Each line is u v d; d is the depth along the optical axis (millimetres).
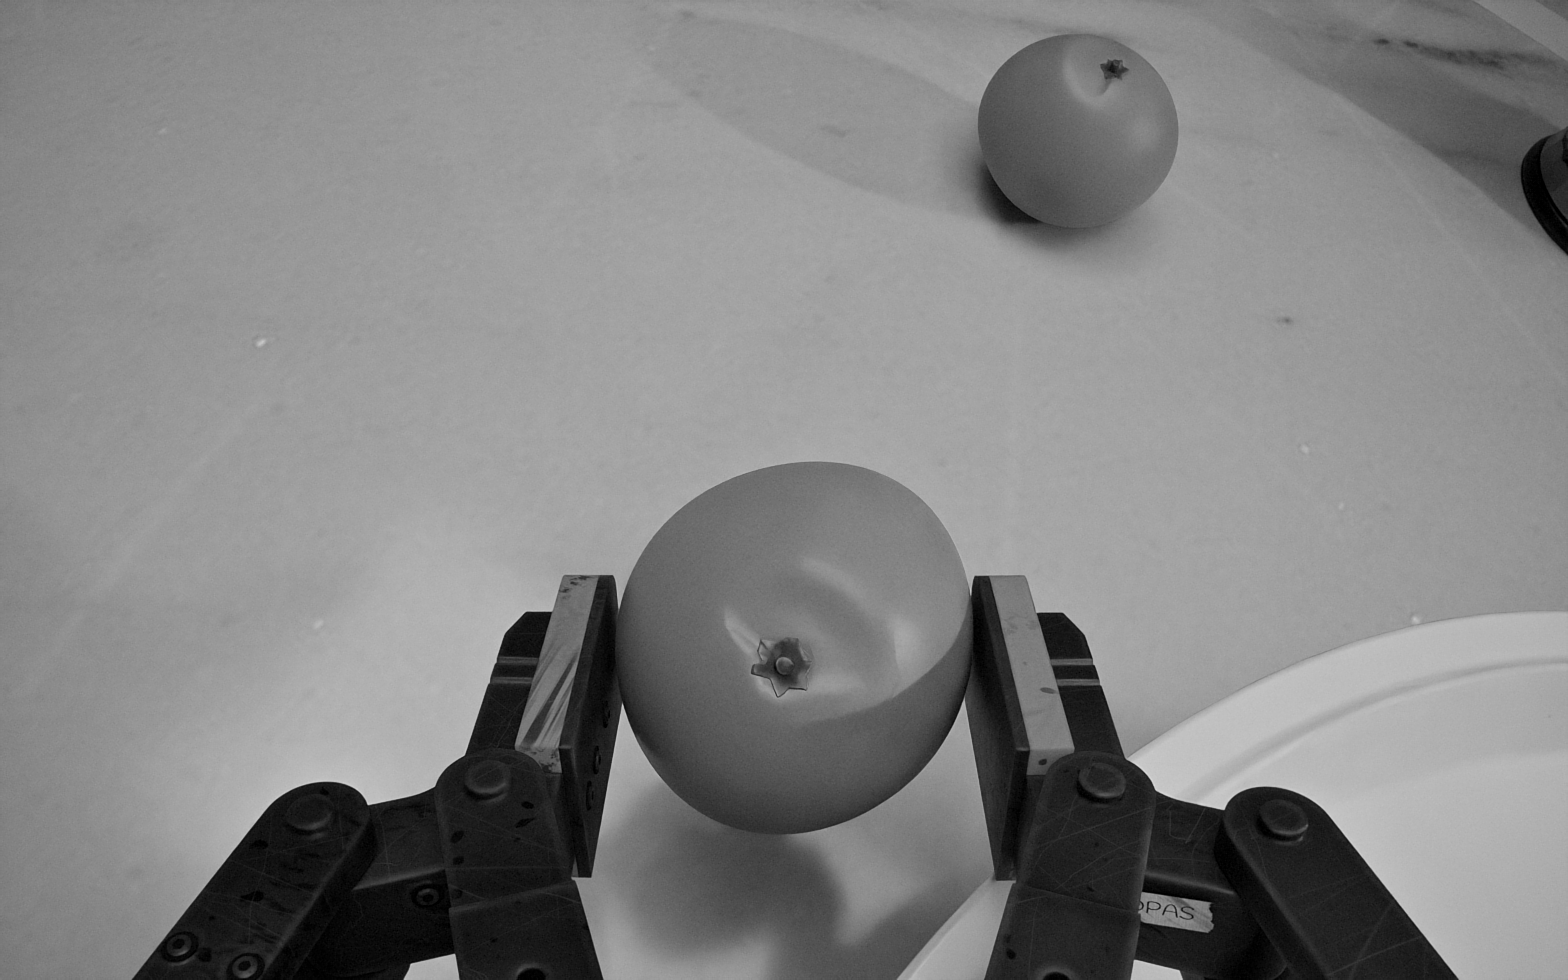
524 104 315
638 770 234
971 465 278
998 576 159
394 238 288
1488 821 180
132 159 290
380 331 275
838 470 155
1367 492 290
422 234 290
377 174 297
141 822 215
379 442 261
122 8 316
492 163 303
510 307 283
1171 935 121
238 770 223
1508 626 184
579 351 279
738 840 230
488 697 145
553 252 292
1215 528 279
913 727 144
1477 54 390
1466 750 183
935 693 145
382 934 123
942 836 235
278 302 275
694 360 282
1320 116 358
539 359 277
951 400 286
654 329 285
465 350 275
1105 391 294
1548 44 401
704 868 226
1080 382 294
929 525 152
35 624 230
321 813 119
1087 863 114
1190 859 120
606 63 326
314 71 312
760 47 337
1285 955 107
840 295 297
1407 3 398
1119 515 277
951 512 271
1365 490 290
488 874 114
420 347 274
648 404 275
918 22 352
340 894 115
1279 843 115
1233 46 369
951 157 325
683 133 317
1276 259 324
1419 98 372
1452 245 339
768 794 142
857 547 141
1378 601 275
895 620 139
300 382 266
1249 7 381
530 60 323
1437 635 181
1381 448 297
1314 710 172
